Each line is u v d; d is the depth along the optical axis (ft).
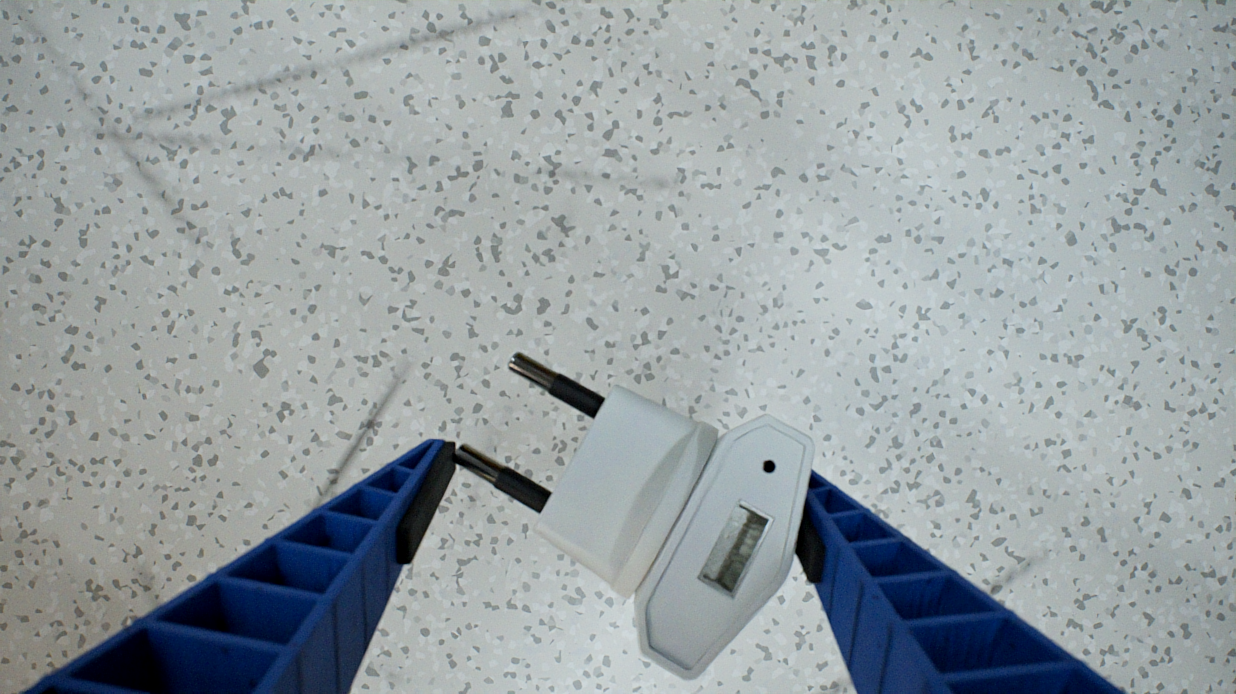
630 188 0.702
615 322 0.704
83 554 0.698
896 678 0.259
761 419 0.367
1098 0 0.708
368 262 0.699
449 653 0.706
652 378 0.705
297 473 0.700
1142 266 0.713
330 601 0.261
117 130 0.693
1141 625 0.718
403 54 0.697
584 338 0.704
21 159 0.691
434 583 0.704
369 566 0.301
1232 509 0.718
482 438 0.703
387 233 0.699
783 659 0.712
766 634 0.711
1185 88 0.711
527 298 0.702
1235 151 0.713
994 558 0.714
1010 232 0.710
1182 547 0.718
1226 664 0.720
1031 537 0.715
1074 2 0.708
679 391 0.706
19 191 0.692
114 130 0.693
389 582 0.333
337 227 0.698
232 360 0.698
